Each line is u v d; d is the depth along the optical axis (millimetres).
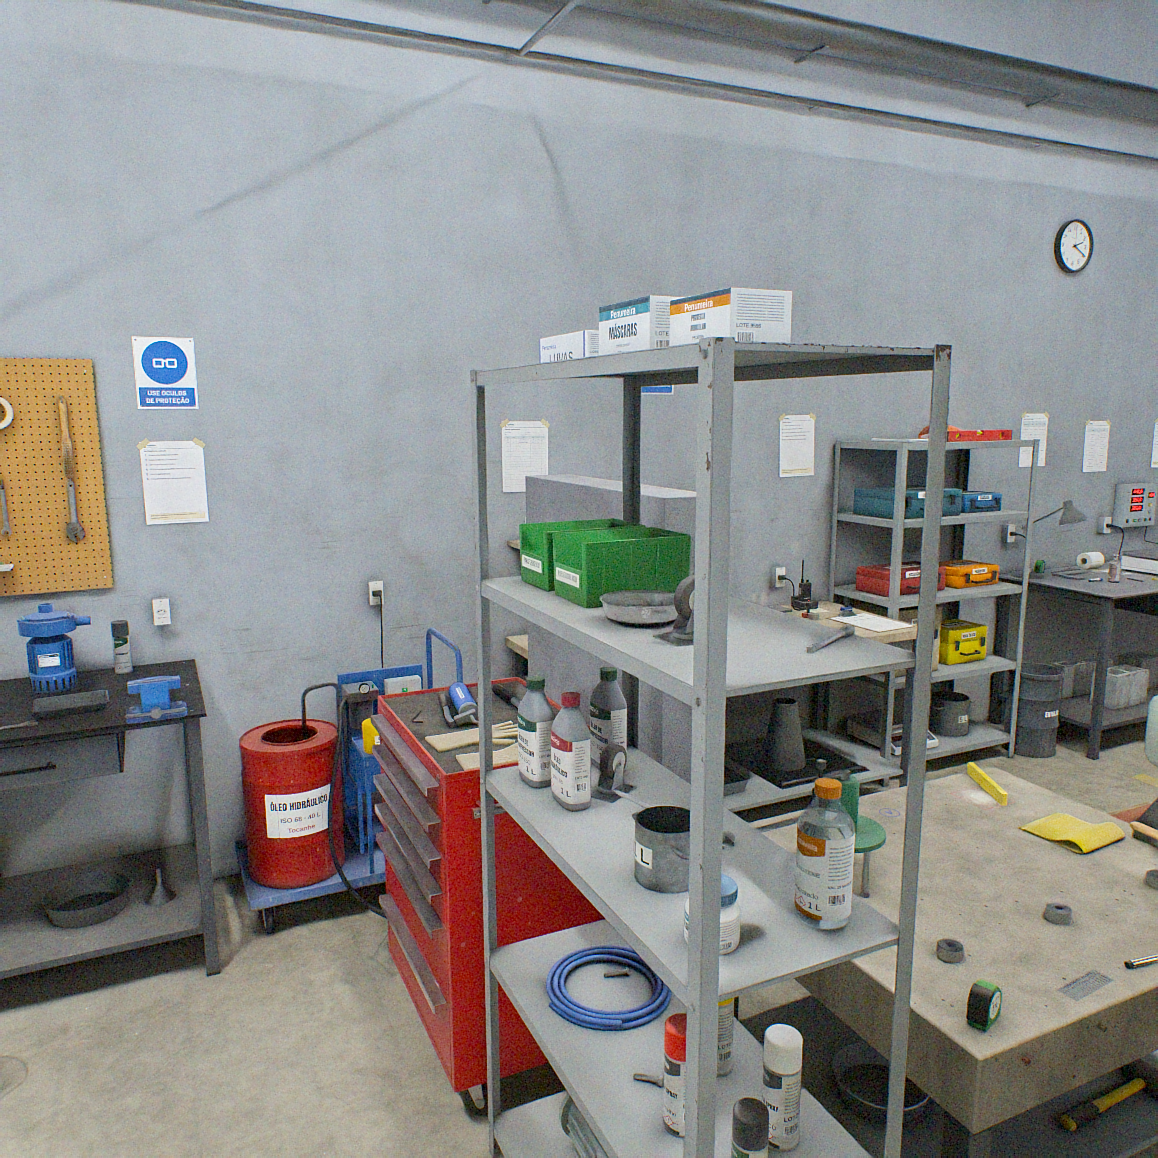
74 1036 2689
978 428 4969
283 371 3415
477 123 3576
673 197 3982
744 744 4515
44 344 3080
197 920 2974
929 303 4686
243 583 3473
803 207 4273
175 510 3329
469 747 2345
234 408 3363
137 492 3270
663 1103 1630
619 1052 1817
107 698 2866
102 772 2740
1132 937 1903
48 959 2766
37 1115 2387
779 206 4217
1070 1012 1668
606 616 1585
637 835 1576
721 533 1159
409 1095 2449
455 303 3650
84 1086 2489
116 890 3144
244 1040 2668
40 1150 2273
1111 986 1742
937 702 4802
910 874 1406
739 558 4431
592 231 3848
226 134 3213
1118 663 5414
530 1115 2245
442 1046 2361
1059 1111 2090
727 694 1207
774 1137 1570
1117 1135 2020
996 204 4774
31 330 3059
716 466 1140
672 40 3867
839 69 4239
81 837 3370
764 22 3820
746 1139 1403
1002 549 5195
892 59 4154
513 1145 2154
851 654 1373
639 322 1550
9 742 2596
